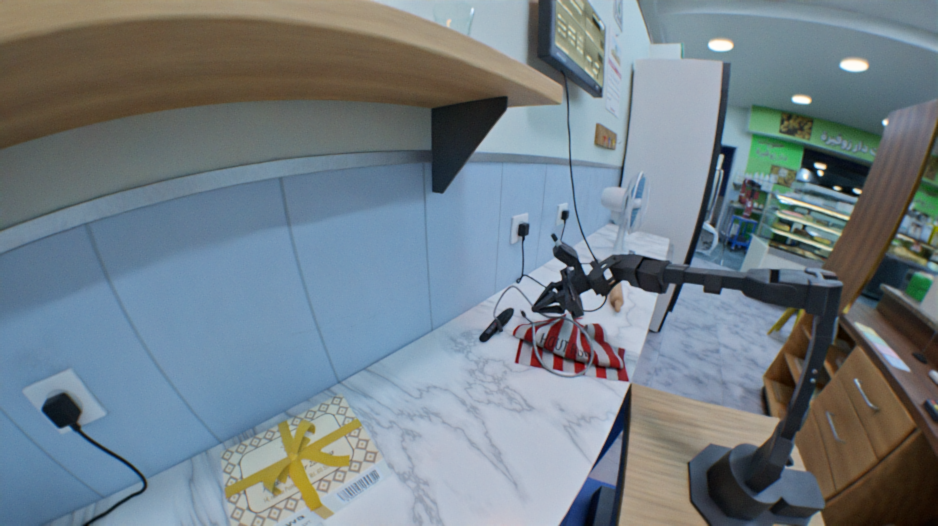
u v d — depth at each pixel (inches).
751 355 54.98
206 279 9.56
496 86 10.67
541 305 21.41
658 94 49.50
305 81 7.88
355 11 4.64
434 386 18.01
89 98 2.55
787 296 7.81
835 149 85.97
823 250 68.21
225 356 10.94
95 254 5.12
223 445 10.85
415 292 21.20
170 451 8.36
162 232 7.46
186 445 9.20
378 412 15.54
